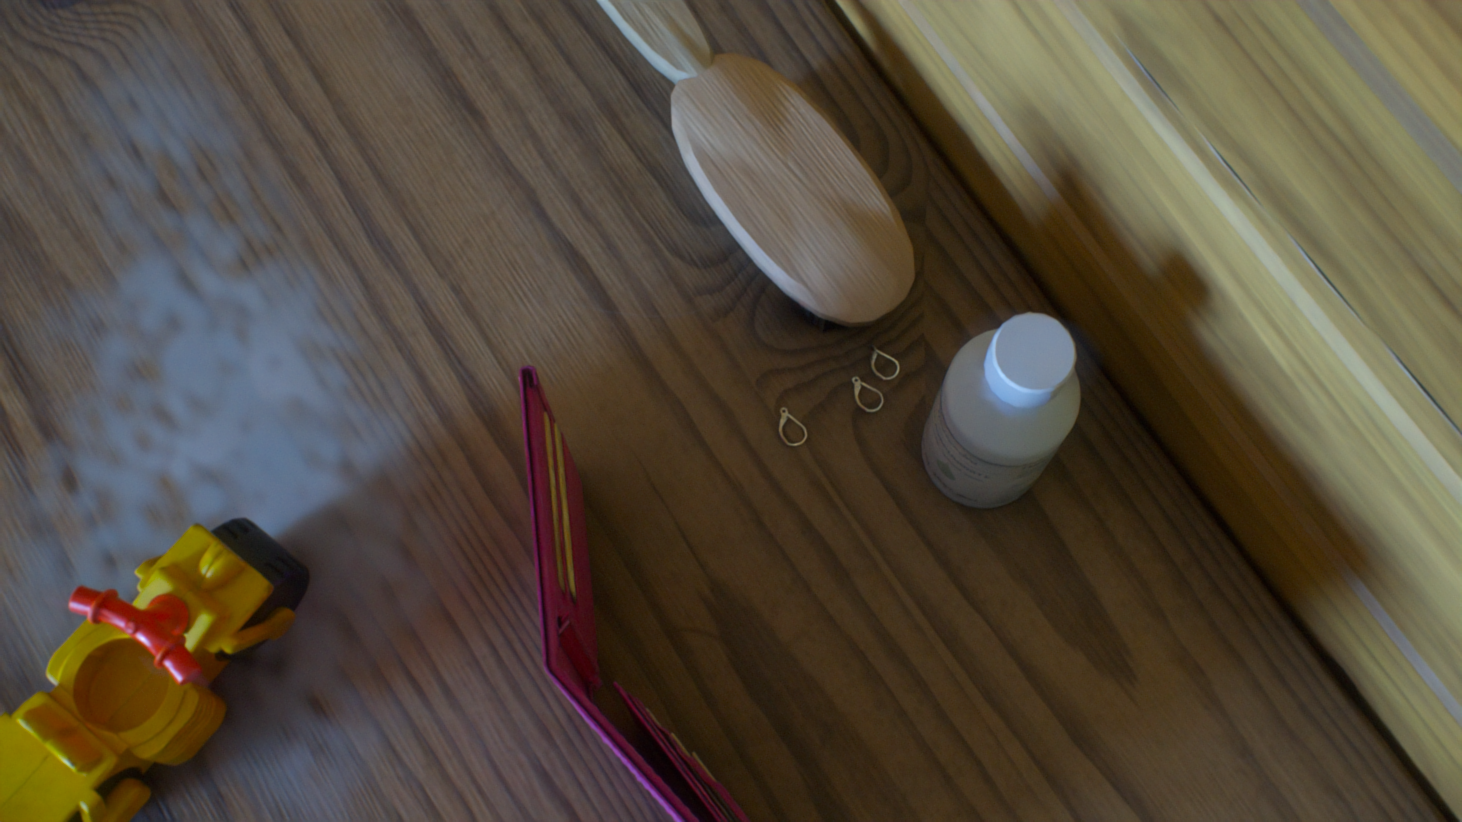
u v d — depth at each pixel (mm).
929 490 624
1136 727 599
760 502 623
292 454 628
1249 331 523
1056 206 601
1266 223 477
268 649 607
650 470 627
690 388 636
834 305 609
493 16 682
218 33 679
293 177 661
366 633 610
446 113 669
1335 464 522
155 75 674
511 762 596
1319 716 601
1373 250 437
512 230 655
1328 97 417
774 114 631
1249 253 495
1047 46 537
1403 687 571
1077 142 556
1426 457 474
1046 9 523
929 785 594
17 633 610
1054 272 637
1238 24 434
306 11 682
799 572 616
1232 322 529
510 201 658
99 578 616
